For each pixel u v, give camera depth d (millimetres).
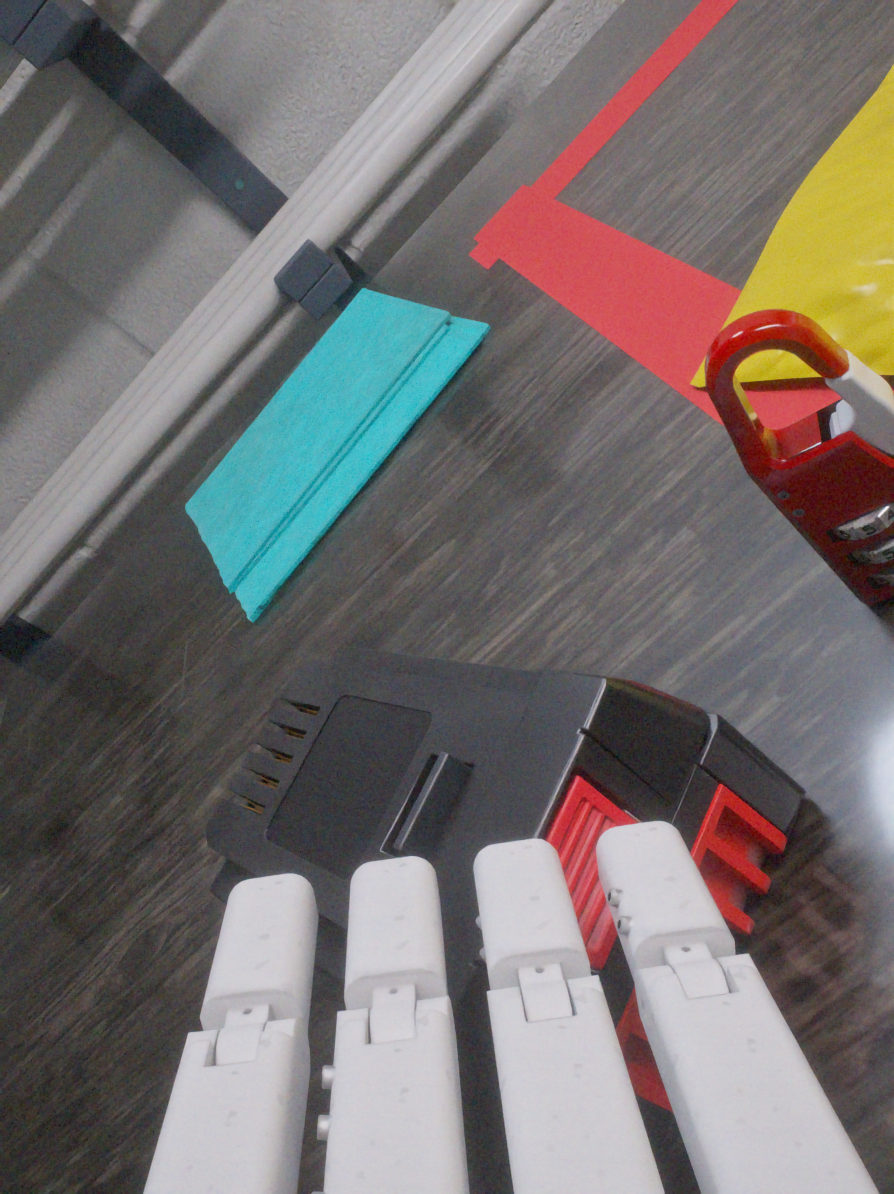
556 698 189
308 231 737
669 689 261
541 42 869
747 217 363
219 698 460
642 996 130
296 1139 120
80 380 934
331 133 872
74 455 922
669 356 348
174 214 879
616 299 399
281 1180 109
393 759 220
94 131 833
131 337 927
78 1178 329
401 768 216
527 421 396
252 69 834
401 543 416
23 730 654
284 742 259
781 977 196
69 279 888
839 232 293
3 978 460
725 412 195
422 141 717
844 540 214
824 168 324
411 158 724
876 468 197
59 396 938
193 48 818
